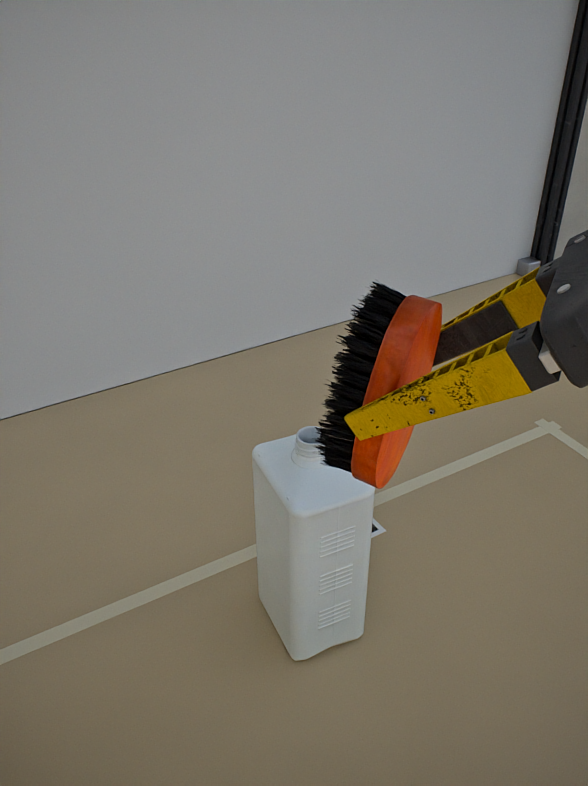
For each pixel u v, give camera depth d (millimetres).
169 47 801
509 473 828
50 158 794
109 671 612
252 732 567
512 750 554
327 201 1009
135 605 670
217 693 595
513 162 1156
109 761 547
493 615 661
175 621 655
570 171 1191
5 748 556
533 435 888
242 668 615
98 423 910
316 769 542
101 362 950
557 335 282
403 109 999
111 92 793
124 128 819
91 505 784
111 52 773
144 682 603
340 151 980
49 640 638
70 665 617
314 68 901
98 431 896
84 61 764
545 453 859
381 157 1020
